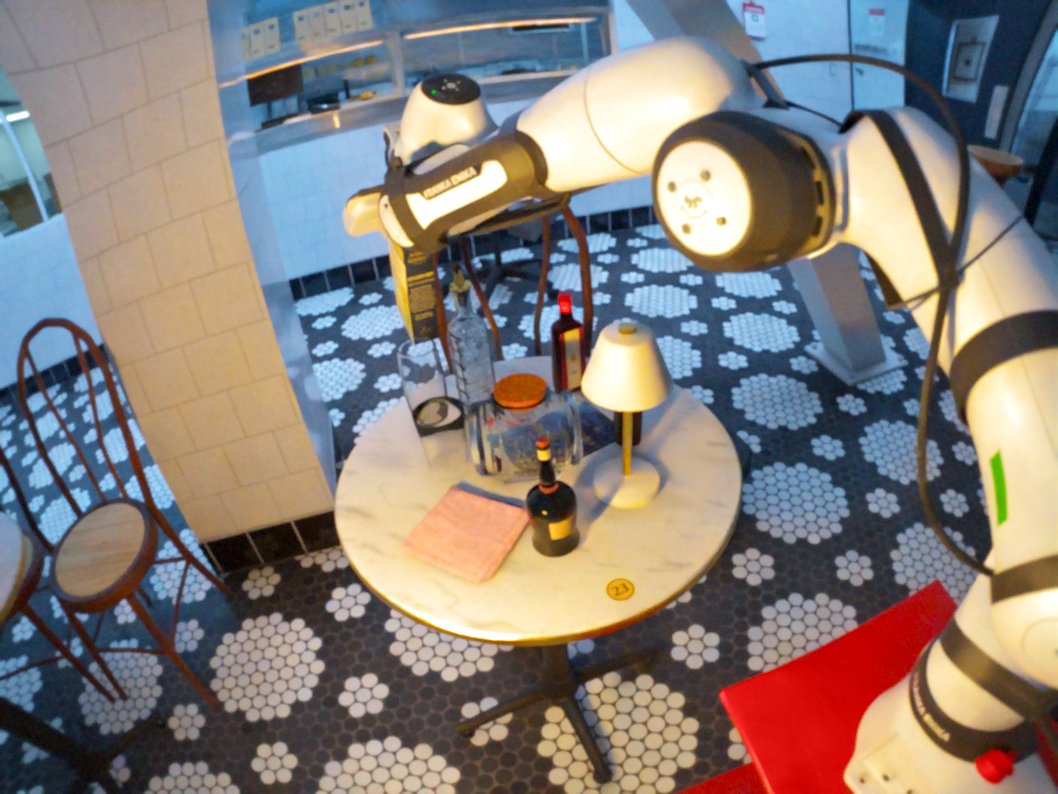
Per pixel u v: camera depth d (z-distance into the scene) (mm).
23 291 2628
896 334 2515
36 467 2282
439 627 666
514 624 655
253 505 1619
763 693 531
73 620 1114
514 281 3278
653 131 395
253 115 4579
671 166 326
